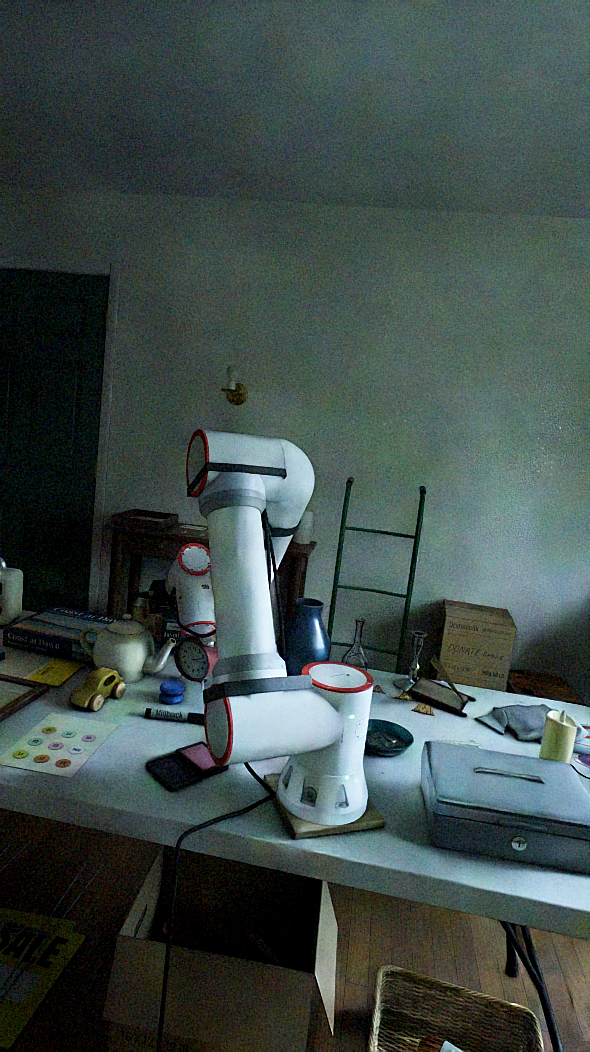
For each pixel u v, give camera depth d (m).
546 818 0.899
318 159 2.453
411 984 1.532
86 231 3.131
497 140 2.146
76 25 1.767
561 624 2.974
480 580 3.014
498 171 2.380
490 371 2.887
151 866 1.424
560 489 2.899
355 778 0.957
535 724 1.338
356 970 1.555
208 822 0.920
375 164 2.440
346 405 3.019
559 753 1.124
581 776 1.191
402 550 3.060
